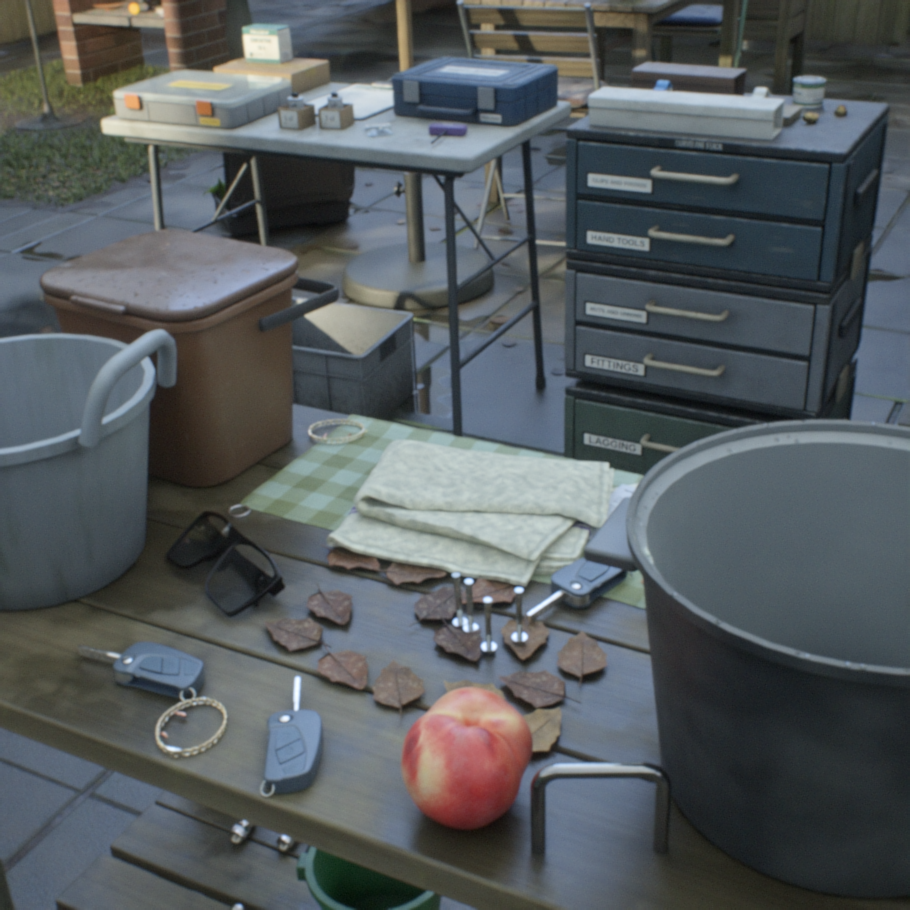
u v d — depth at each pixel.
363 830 0.859
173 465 1.281
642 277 2.546
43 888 1.878
